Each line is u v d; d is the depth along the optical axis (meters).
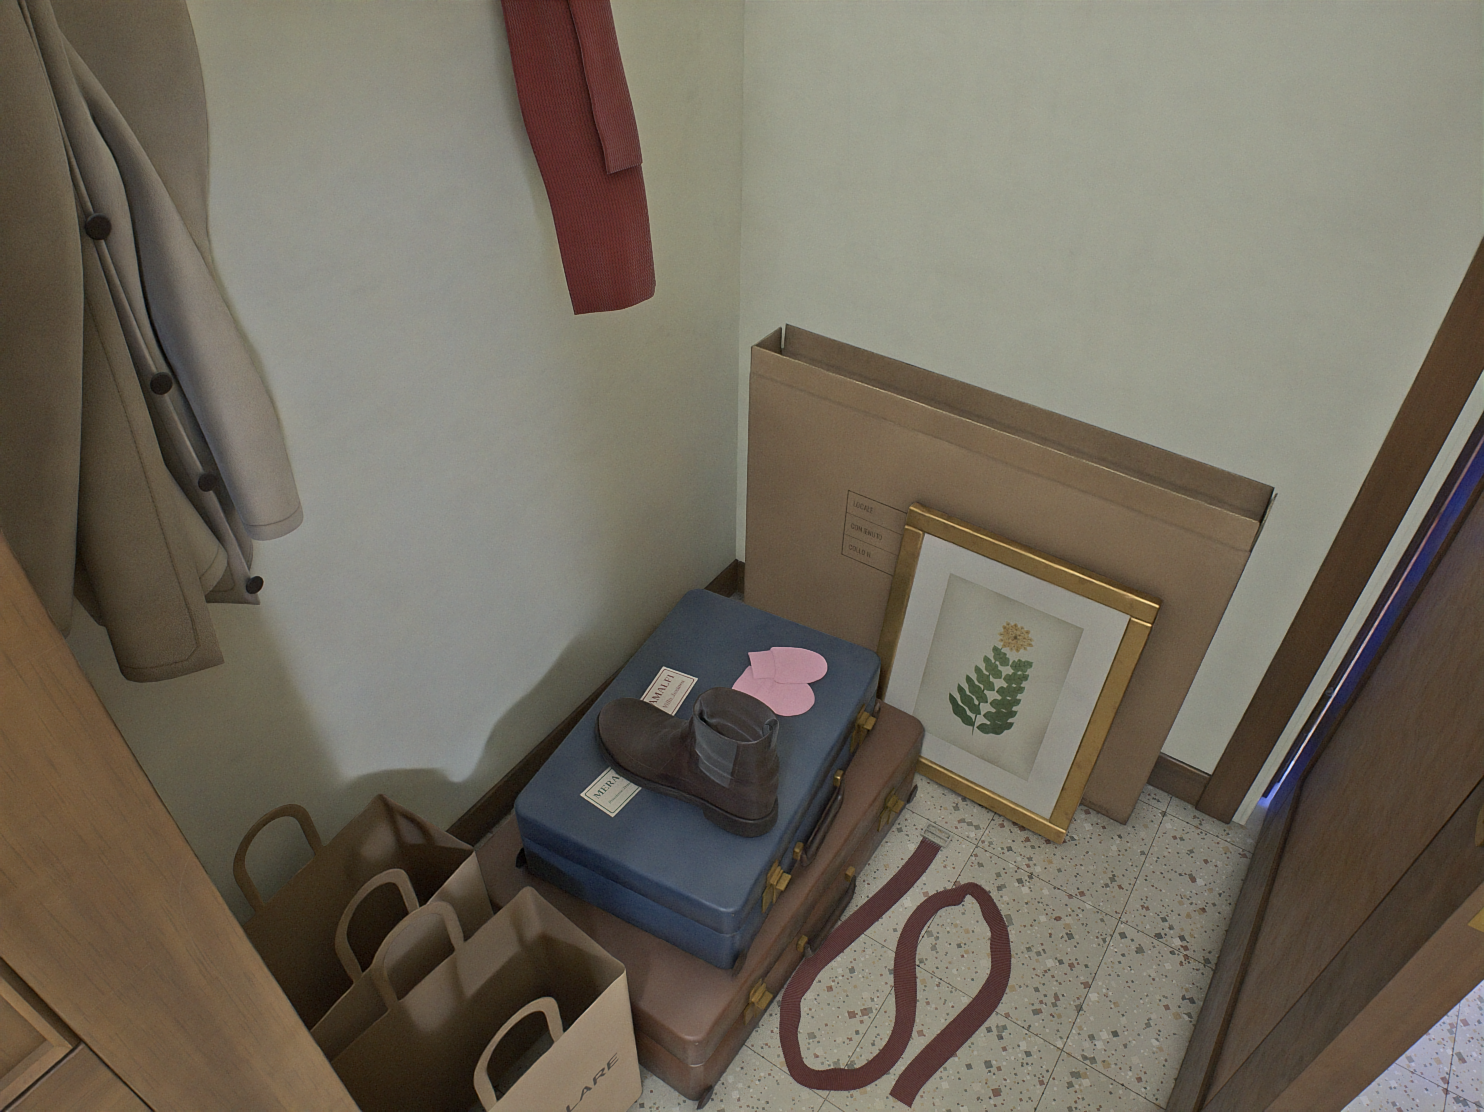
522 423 1.358
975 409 1.529
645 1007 1.247
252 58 0.855
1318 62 1.053
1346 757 1.272
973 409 1.531
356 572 1.204
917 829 1.689
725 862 1.239
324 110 0.934
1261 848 1.582
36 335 0.624
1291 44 1.058
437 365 1.186
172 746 1.068
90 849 0.341
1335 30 1.027
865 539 1.680
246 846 1.110
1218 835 1.682
